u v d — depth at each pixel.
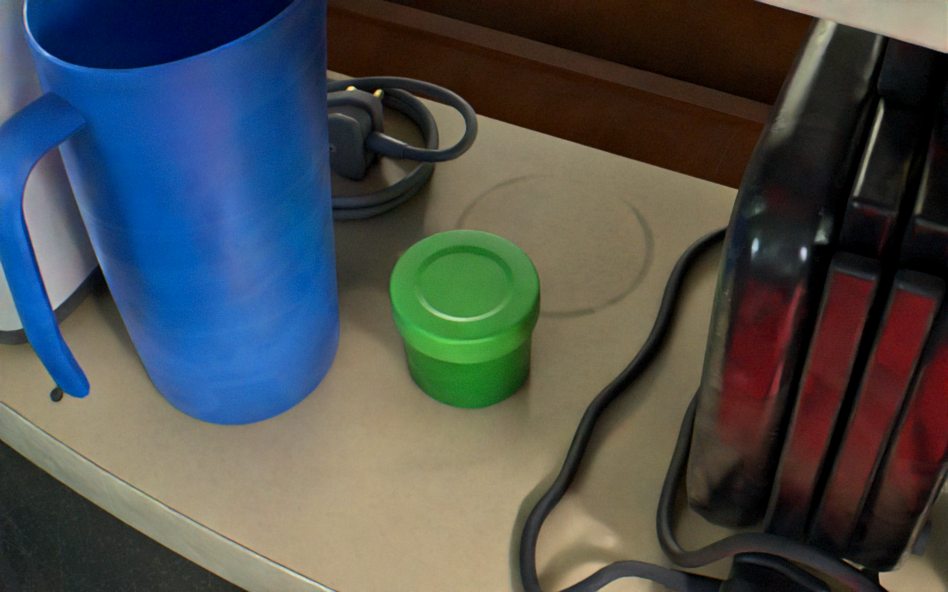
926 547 0.469
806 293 0.334
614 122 0.752
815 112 0.352
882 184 0.333
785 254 0.328
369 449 0.435
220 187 0.337
